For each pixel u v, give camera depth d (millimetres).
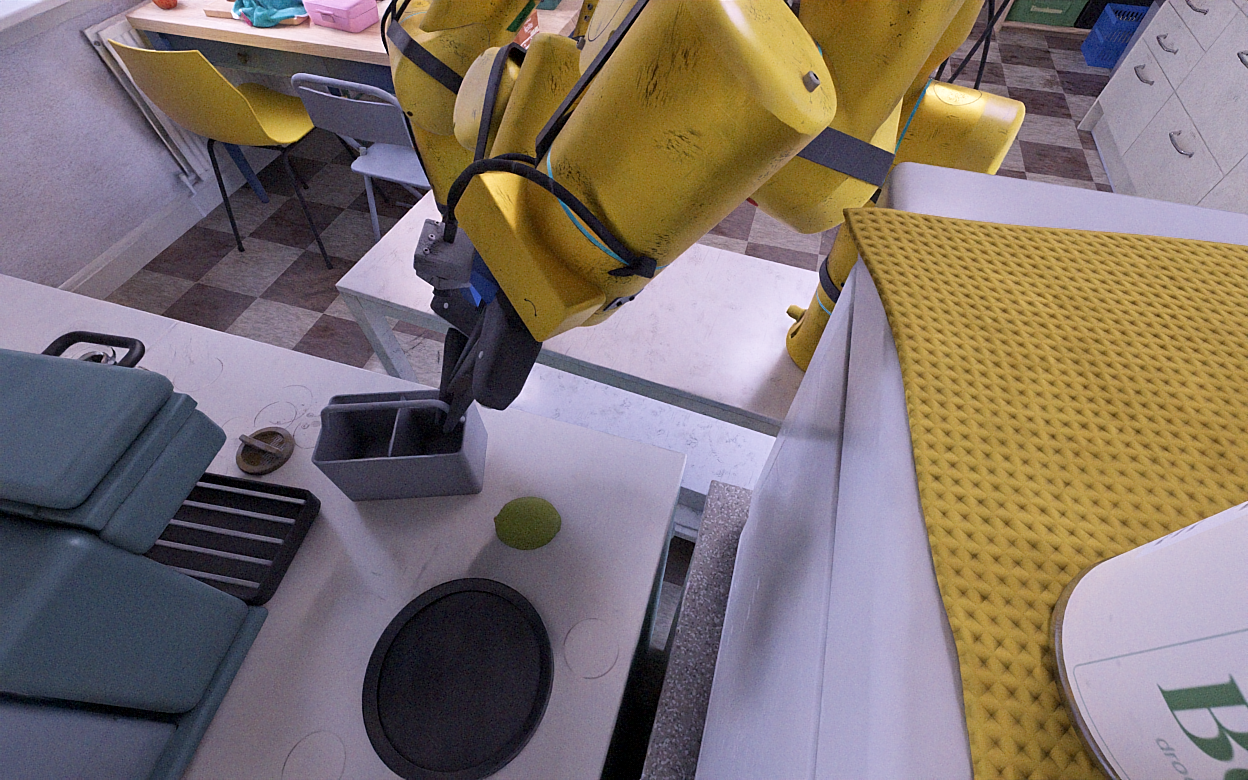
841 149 344
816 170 350
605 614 569
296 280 2177
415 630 546
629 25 267
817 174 353
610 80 249
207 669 499
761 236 2321
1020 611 149
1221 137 1871
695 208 266
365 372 760
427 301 991
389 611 572
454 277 358
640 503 642
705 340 932
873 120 345
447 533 622
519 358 382
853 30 328
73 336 450
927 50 337
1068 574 155
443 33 658
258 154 2603
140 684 434
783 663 252
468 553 608
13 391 406
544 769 491
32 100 1797
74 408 397
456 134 555
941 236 243
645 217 271
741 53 209
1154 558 124
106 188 2056
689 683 531
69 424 389
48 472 366
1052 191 266
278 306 2093
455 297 552
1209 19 2067
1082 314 216
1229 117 1858
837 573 202
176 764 476
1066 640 138
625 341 932
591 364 907
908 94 573
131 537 410
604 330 947
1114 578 133
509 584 588
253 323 2041
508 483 658
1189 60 2119
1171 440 182
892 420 191
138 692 434
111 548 398
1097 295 222
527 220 302
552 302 295
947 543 160
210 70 1632
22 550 368
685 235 286
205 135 1890
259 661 545
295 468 672
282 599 580
